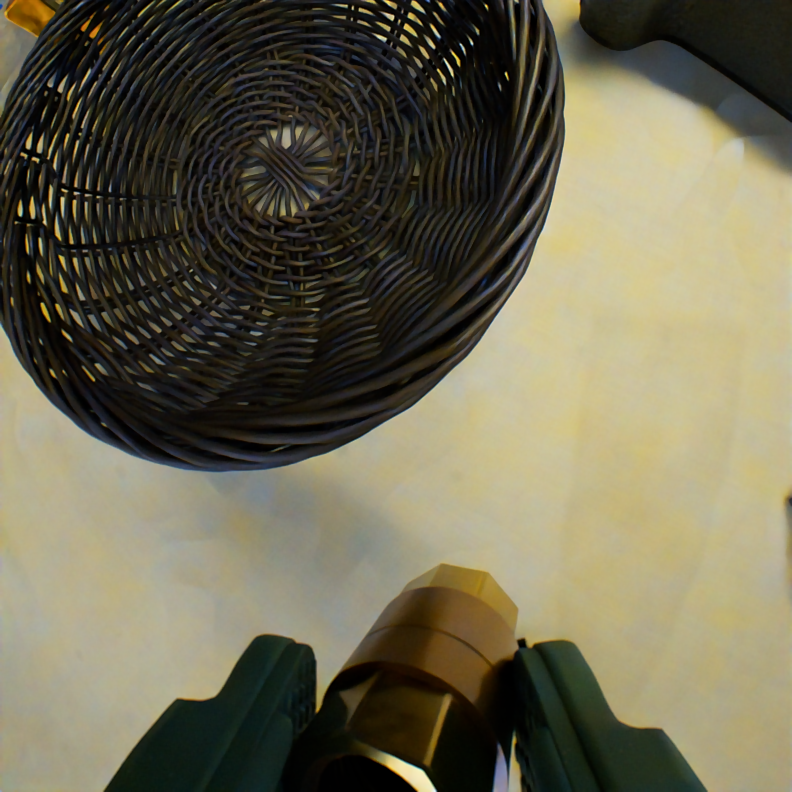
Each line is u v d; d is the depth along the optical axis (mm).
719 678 73
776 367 118
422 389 83
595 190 178
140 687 121
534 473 137
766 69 146
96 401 103
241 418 95
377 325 150
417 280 156
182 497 168
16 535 173
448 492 143
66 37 193
